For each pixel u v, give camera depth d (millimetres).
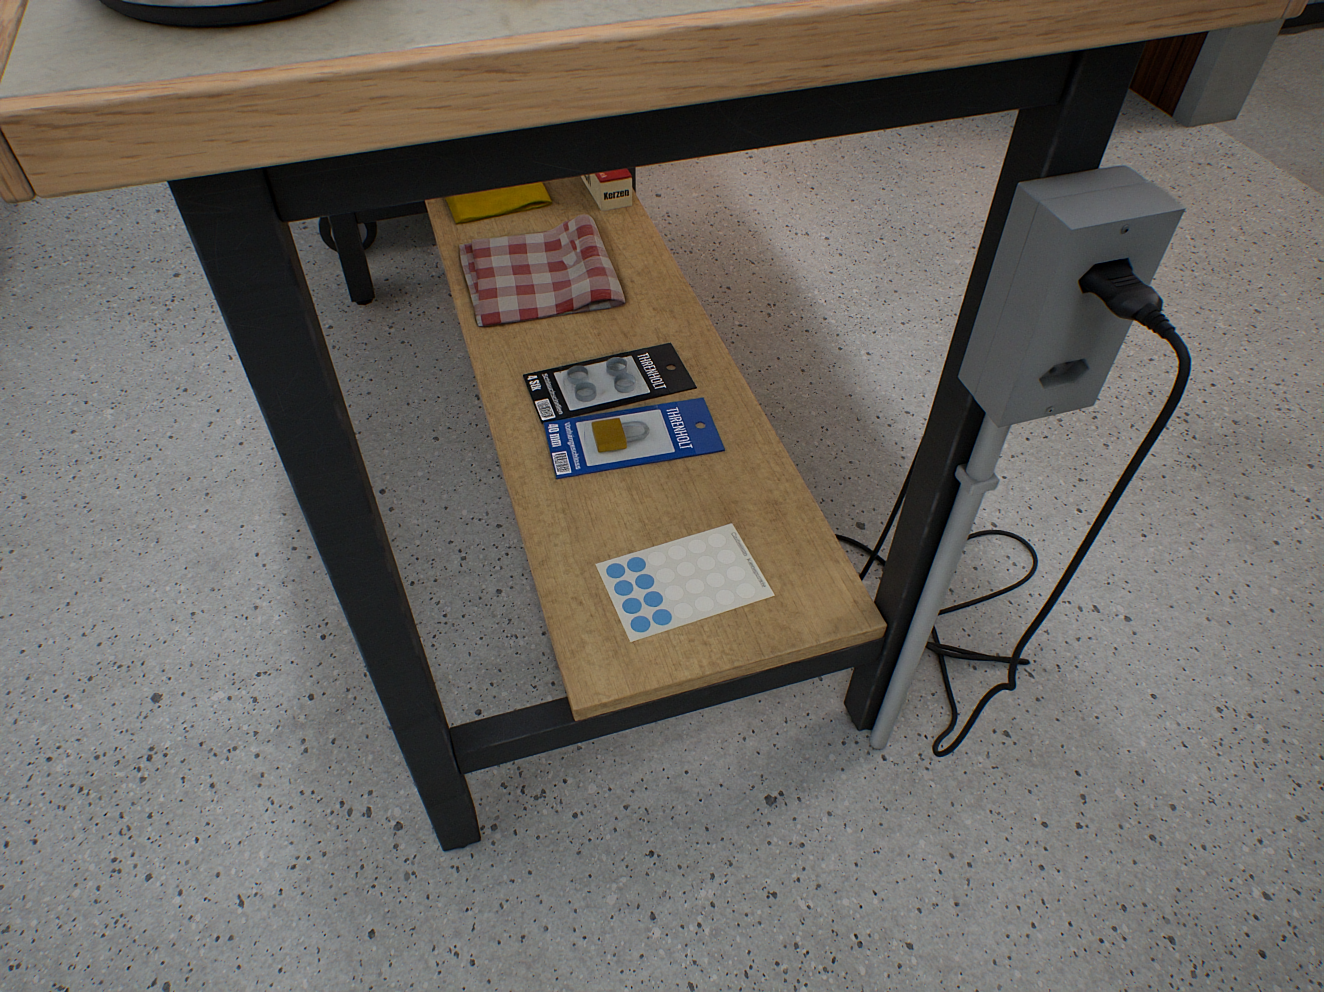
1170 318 1562
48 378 1471
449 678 1103
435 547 1236
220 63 359
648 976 883
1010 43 432
